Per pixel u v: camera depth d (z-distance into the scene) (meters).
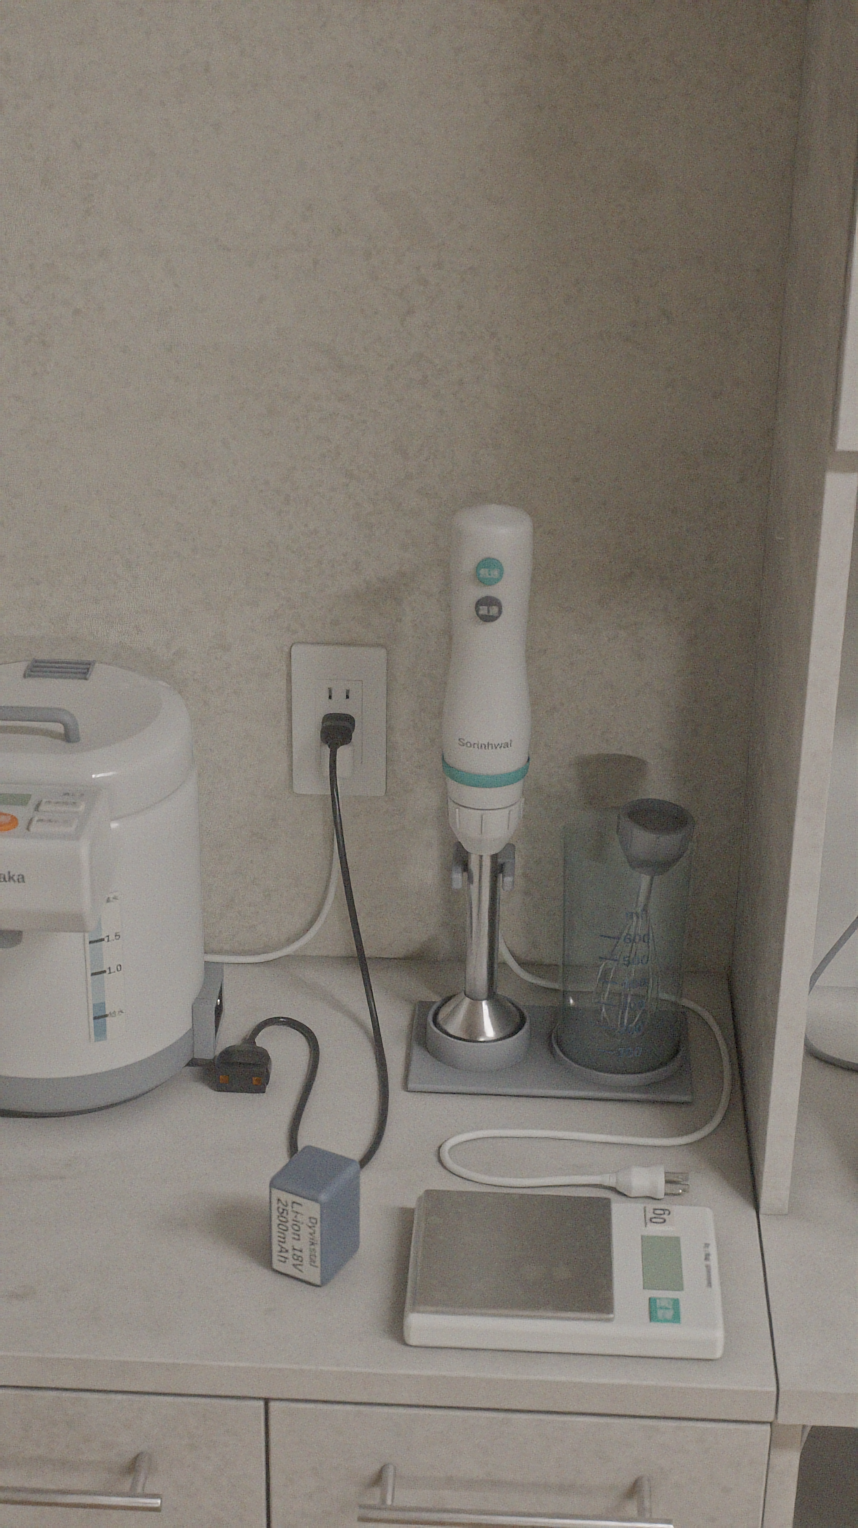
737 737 1.739
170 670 1.741
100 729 1.565
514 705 1.571
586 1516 1.387
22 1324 1.430
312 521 1.686
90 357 1.644
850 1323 1.442
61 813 1.479
